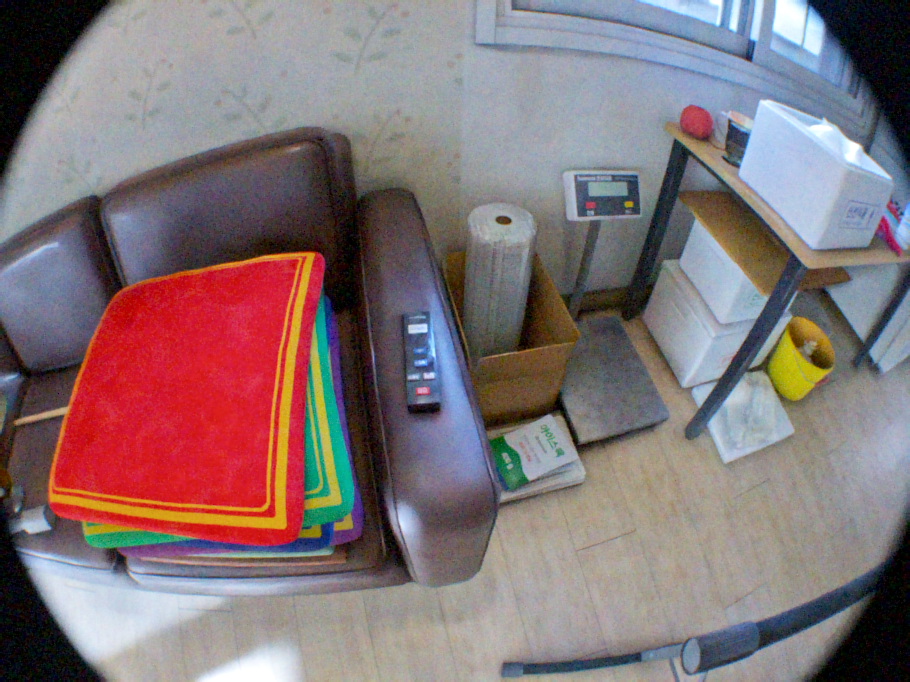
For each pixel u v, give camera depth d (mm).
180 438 435
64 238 621
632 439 1241
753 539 998
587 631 886
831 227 623
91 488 386
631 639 859
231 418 452
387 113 920
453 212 1171
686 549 1008
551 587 969
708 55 884
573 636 880
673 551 1008
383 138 966
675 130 986
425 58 835
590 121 1028
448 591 965
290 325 547
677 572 967
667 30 881
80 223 631
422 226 924
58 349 752
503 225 1033
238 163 683
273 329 534
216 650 791
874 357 1376
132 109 693
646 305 1607
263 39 701
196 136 816
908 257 768
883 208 622
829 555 905
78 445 417
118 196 642
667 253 1457
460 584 977
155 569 562
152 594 853
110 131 704
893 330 1228
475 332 1248
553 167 1121
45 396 752
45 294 666
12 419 697
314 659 823
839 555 894
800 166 632
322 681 786
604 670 811
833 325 1592
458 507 545
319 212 781
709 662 204
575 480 1129
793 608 222
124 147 753
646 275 1384
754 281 933
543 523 1083
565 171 1137
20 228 734
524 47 849
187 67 681
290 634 859
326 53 771
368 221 917
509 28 798
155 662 716
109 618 759
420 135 982
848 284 1513
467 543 611
